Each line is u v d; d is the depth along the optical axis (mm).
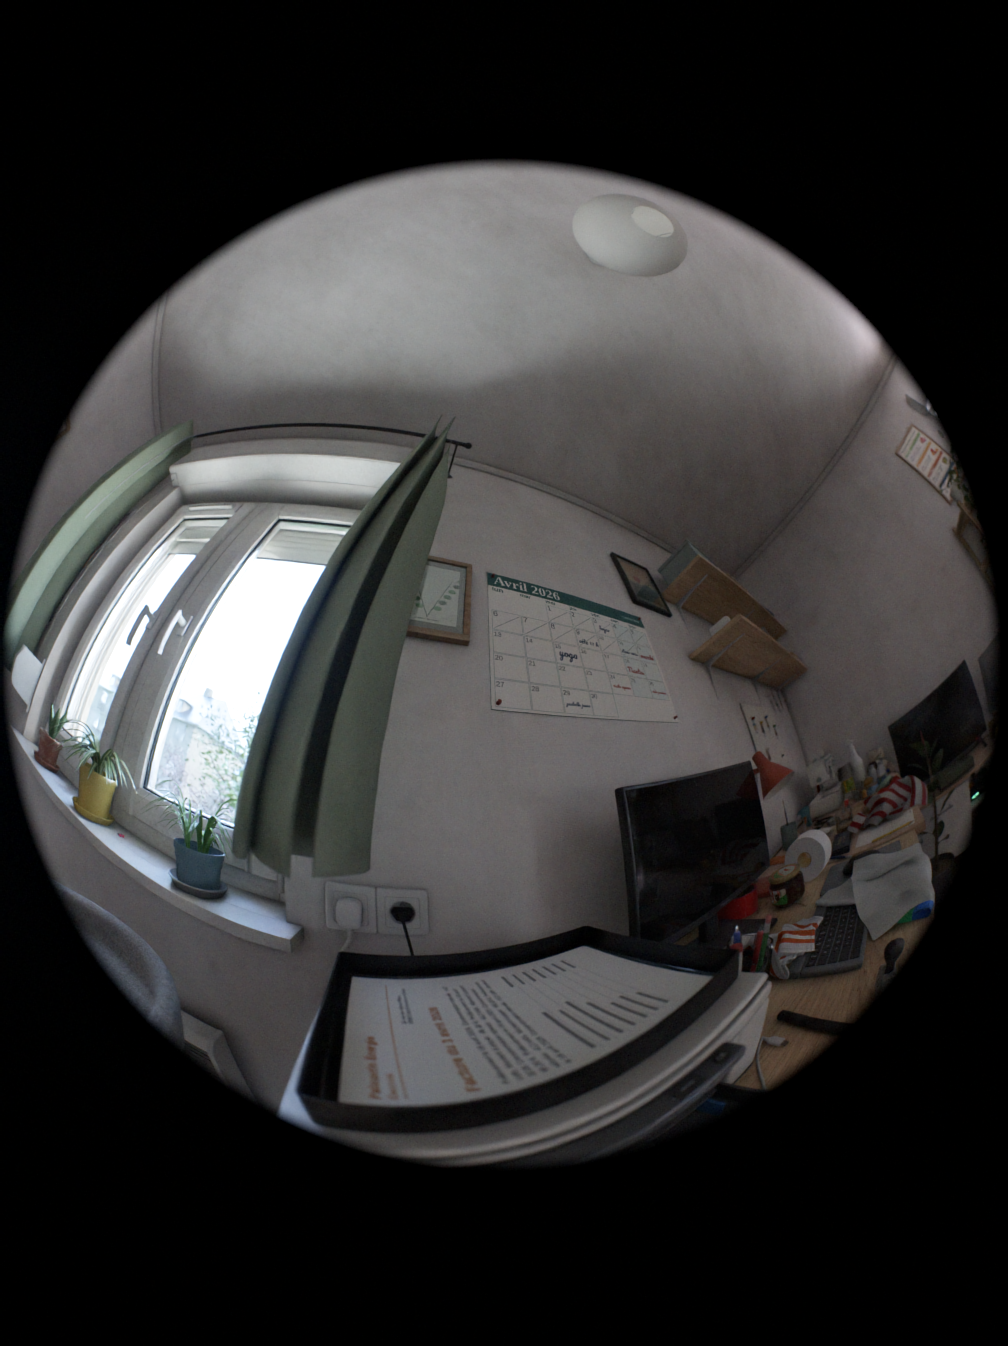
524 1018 111
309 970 187
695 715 801
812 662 1164
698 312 366
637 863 327
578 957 220
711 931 293
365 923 271
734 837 389
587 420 1036
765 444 883
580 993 141
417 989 152
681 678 877
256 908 221
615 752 608
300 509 803
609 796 540
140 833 172
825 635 1065
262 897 273
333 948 230
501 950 233
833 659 997
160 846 195
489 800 460
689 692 854
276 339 402
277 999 121
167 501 489
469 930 321
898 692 474
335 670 354
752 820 424
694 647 1049
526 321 607
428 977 185
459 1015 115
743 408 751
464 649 615
